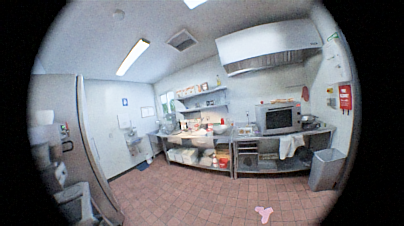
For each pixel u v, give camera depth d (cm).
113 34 71.9
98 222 29.5
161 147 305.4
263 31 80.4
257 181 113.9
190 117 242.2
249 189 104.7
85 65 93.3
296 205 46.5
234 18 85.3
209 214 81.3
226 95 189.0
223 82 188.3
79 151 48.6
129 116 223.4
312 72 81.1
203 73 208.5
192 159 188.6
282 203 59.8
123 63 135.0
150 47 124.2
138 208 90.1
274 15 66.4
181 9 69.2
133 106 237.0
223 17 84.7
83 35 48.2
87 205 23.7
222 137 135.8
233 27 102.9
